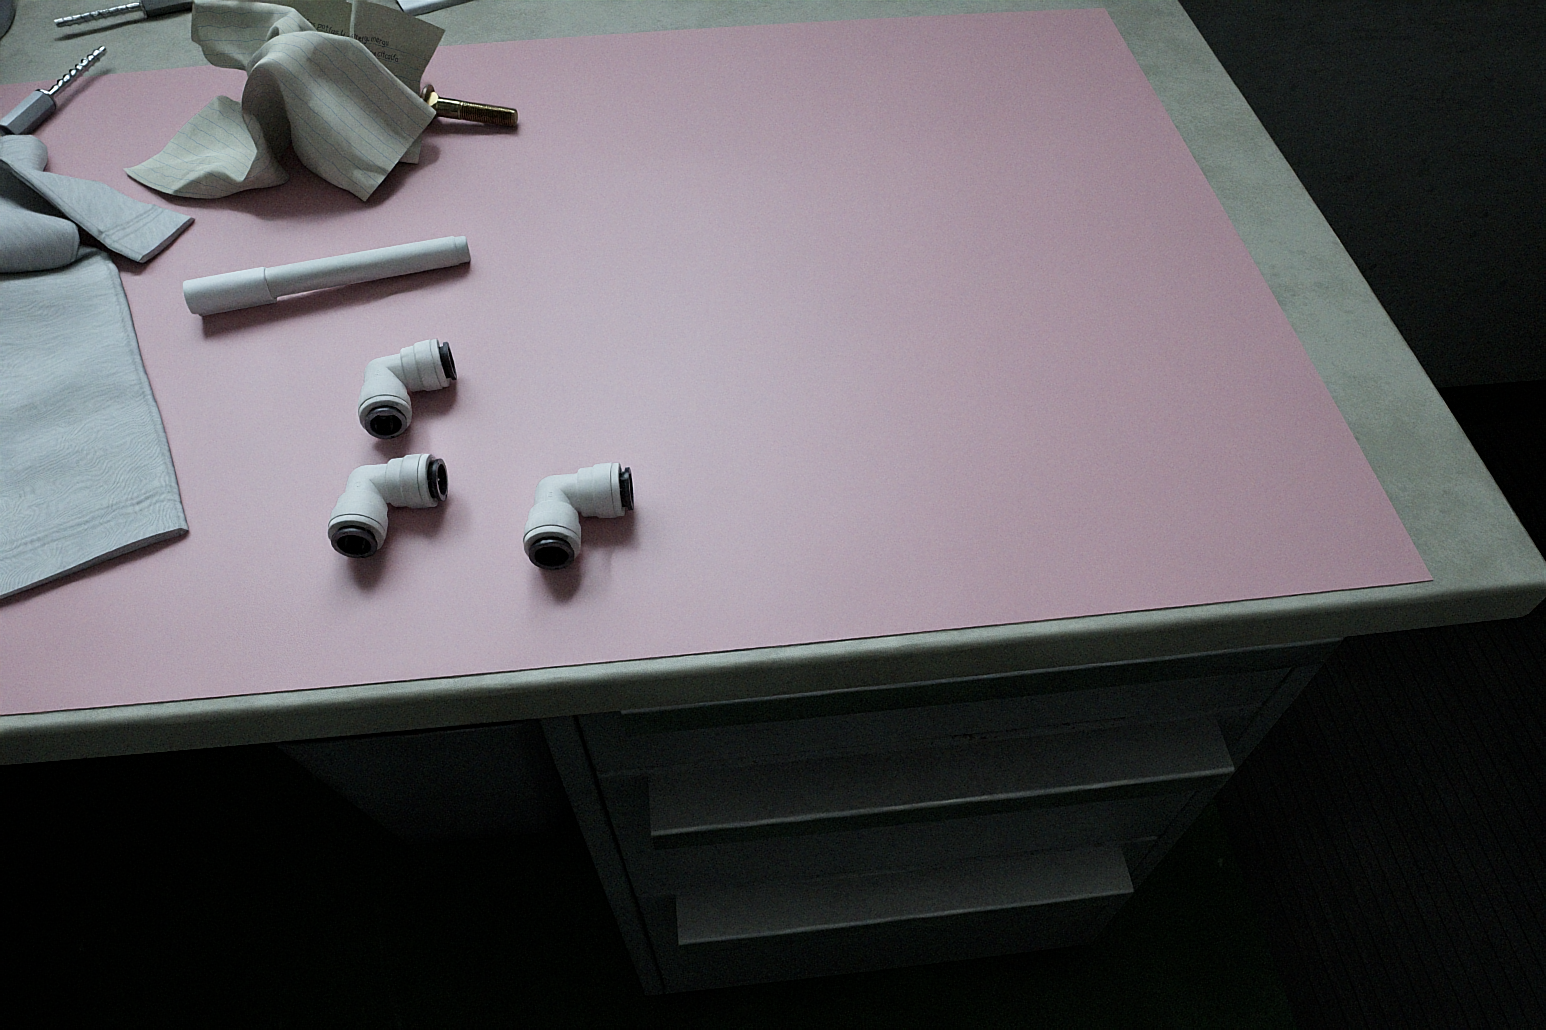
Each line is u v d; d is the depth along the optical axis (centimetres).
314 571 43.9
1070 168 60.1
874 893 76.4
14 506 45.3
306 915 108.9
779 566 44.0
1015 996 104.2
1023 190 58.8
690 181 59.4
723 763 59.5
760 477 46.8
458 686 40.9
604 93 64.7
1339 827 113.4
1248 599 43.0
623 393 49.8
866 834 70.5
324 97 56.4
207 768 118.6
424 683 40.9
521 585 43.5
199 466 47.3
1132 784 59.4
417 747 90.5
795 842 70.3
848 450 47.7
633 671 41.3
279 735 41.8
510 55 67.4
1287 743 119.3
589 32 69.1
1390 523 45.2
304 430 48.6
